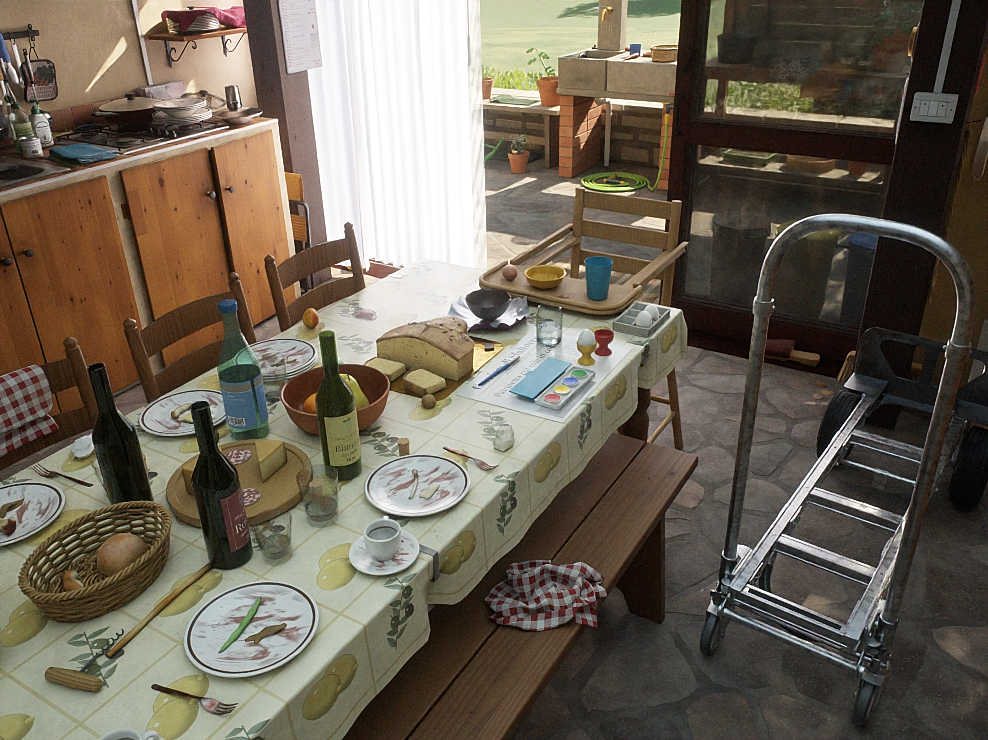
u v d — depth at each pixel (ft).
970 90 8.561
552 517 6.684
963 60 8.486
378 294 8.141
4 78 11.553
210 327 12.769
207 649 4.143
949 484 9.412
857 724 6.550
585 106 20.611
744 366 11.992
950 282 10.808
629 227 9.016
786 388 11.409
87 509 5.230
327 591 4.532
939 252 5.148
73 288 10.714
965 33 8.386
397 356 6.731
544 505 5.888
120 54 13.086
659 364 7.413
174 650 4.189
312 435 5.922
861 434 8.732
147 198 11.335
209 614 4.341
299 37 13.378
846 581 8.101
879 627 6.427
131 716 3.844
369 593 4.510
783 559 8.391
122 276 11.279
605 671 7.202
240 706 3.878
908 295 9.674
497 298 7.640
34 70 11.909
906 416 10.691
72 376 6.348
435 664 5.392
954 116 8.722
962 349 5.281
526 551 6.333
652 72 18.610
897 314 9.823
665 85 18.577
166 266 11.842
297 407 6.064
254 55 13.361
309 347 6.937
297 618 4.319
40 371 6.114
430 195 13.920
